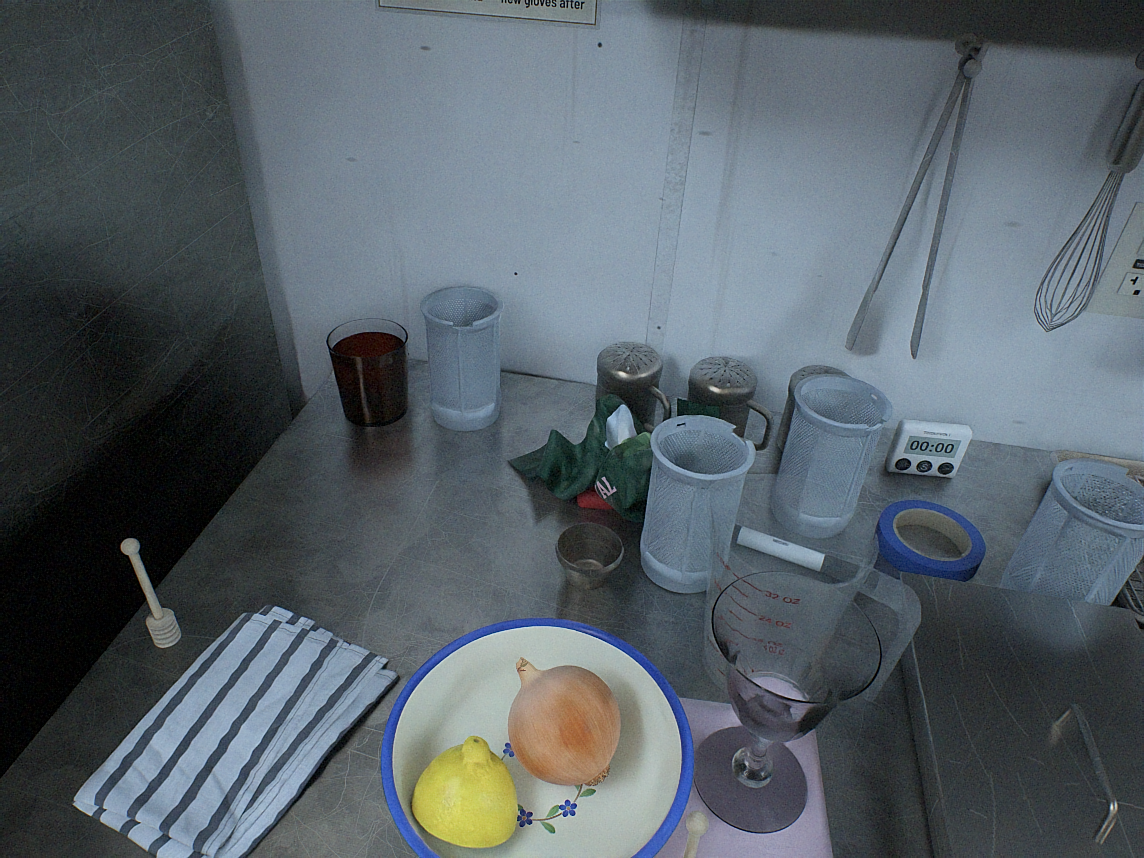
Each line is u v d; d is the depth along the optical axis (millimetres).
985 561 755
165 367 791
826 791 564
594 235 881
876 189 796
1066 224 781
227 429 917
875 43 723
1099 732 535
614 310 930
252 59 840
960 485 844
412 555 729
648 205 850
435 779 493
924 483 844
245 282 909
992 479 855
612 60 773
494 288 943
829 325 889
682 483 634
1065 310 829
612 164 832
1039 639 596
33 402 635
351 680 613
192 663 626
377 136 863
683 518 653
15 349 611
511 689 601
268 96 860
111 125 673
